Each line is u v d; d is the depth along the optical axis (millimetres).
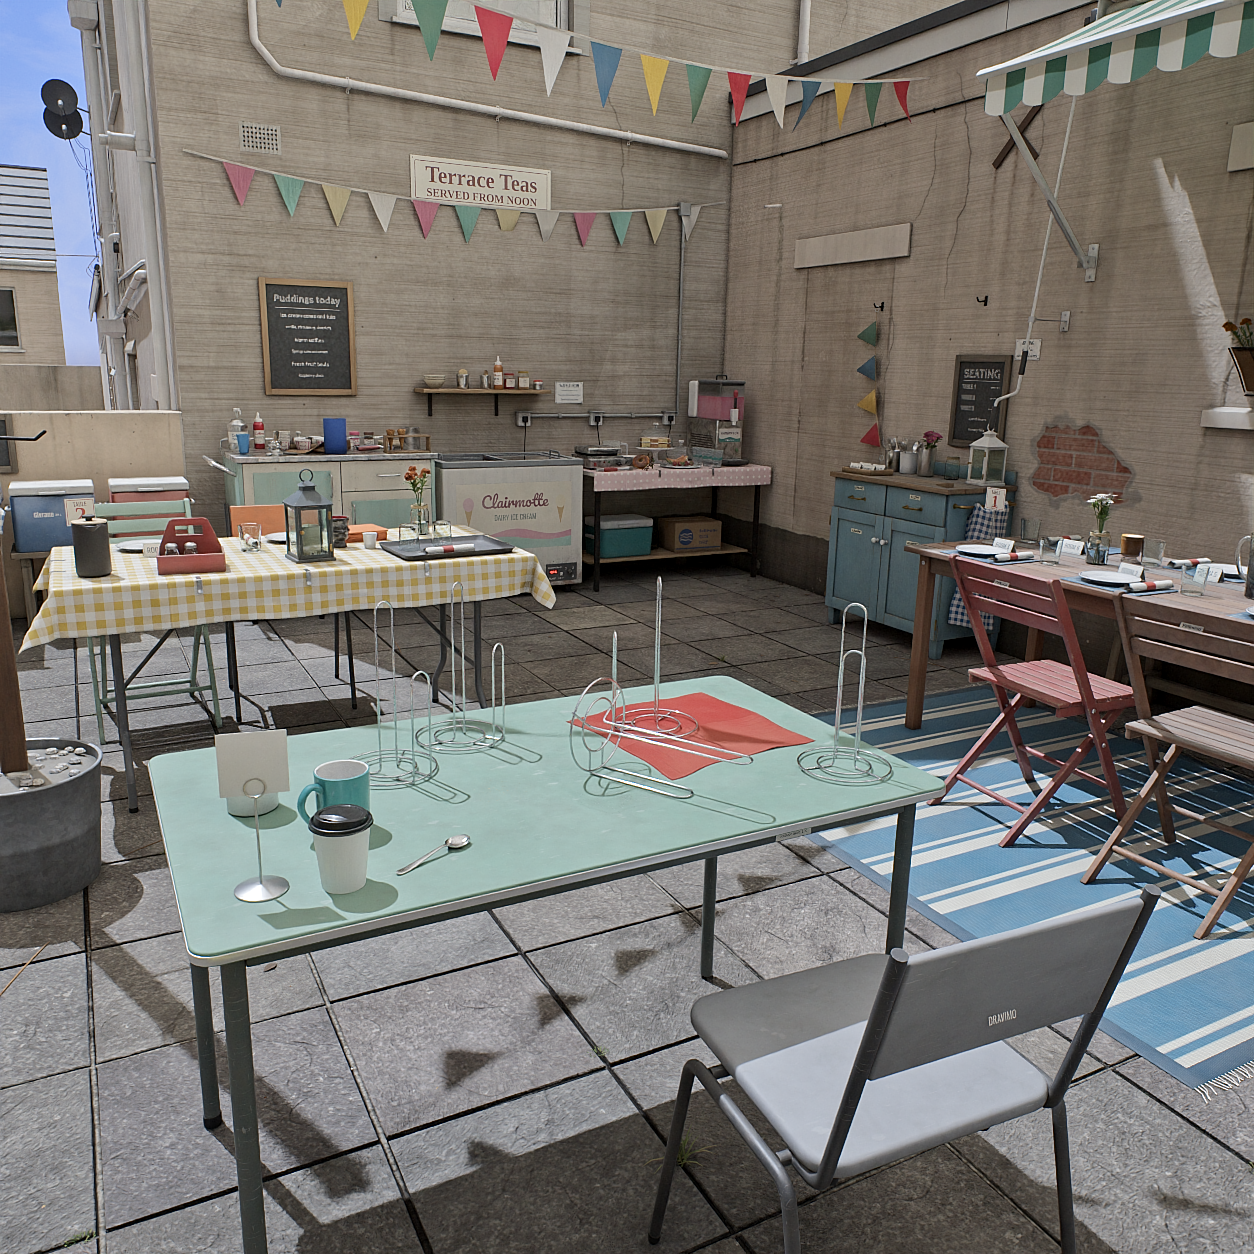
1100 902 2830
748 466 6942
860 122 5903
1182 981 2469
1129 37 3582
